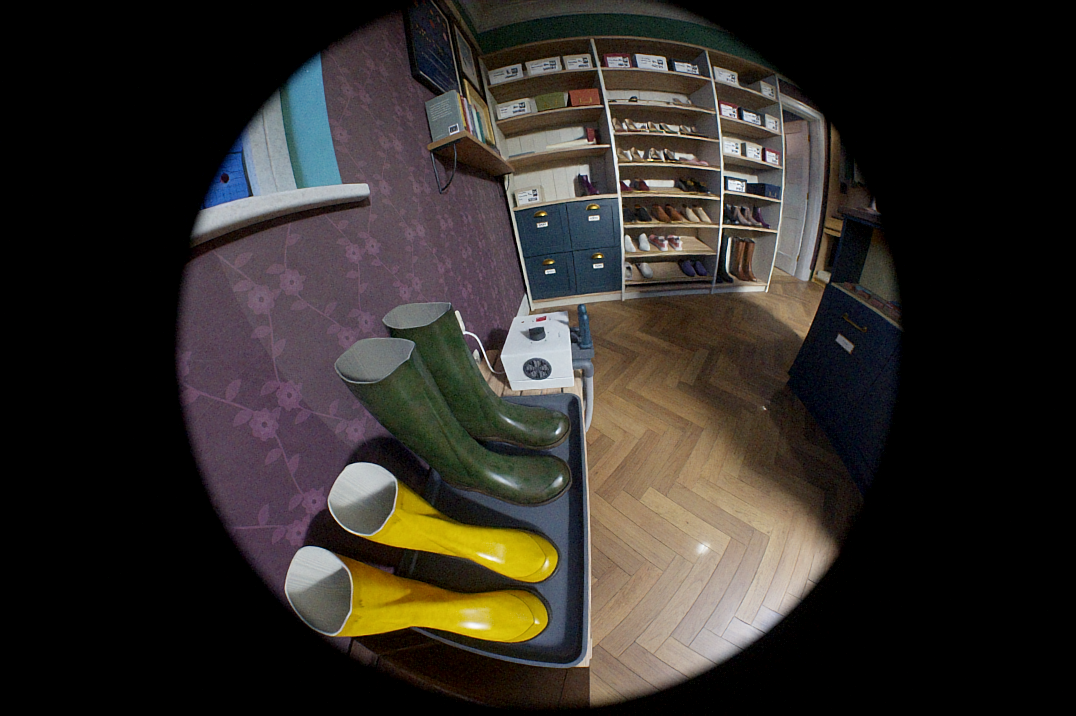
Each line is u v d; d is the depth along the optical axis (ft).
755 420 2.200
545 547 0.896
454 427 1.050
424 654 0.442
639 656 0.633
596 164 4.745
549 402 1.963
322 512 0.597
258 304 0.478
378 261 1.243
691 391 2.971
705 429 2.396
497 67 2.910
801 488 1.214
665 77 2.484
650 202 5.152
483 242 3.283
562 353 1.853
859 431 0.870
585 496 1.163
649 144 4.181
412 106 1.270
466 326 2.567
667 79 2.547
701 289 5.475
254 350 0.461
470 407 1.447
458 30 1.537
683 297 5.507
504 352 1.963
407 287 1.562
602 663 0.652
